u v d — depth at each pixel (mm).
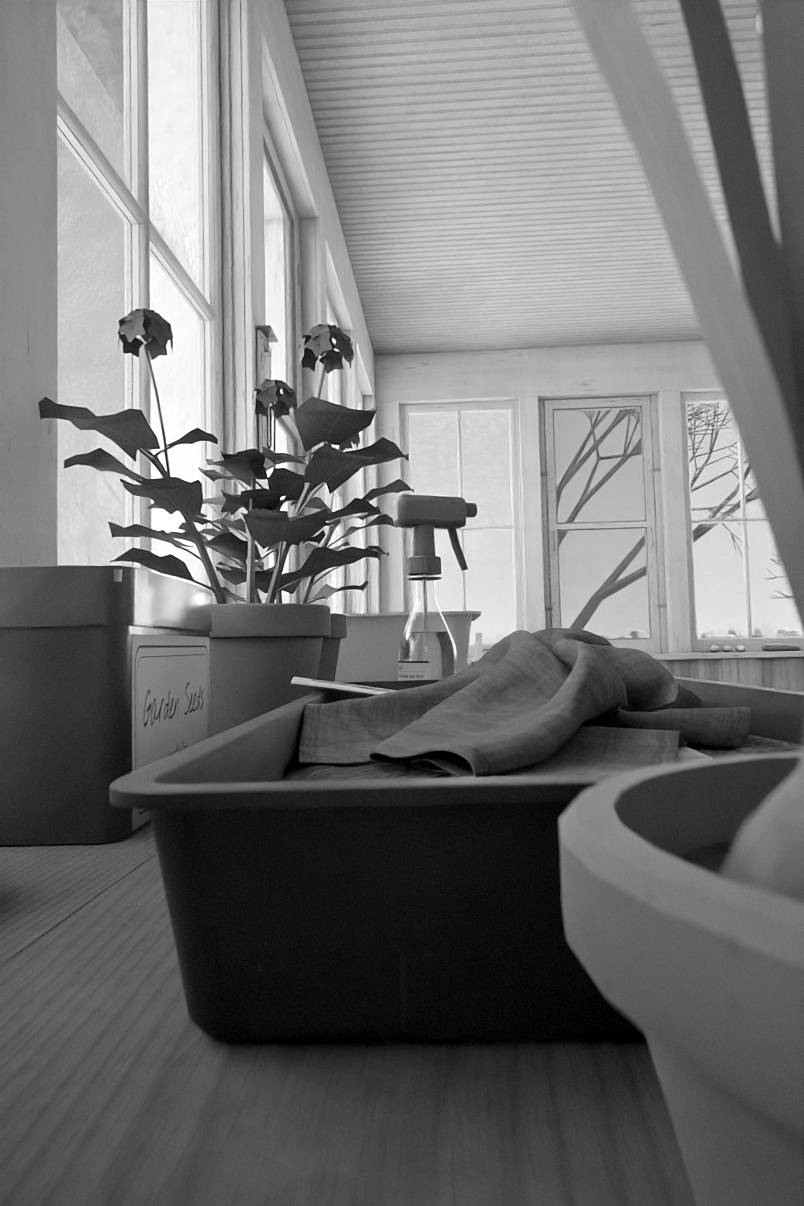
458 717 380
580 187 2856
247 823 183
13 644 401
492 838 182
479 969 184
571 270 3487
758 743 398
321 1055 186
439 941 184
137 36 1191
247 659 689
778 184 97
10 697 400
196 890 184
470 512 839
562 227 3125
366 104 2393
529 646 410
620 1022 184
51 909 297
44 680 400
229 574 839
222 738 278
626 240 3241
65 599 400
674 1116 93
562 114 2459
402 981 185
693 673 4241
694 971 69
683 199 98
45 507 736
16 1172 147
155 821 187
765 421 96
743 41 2183
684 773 139
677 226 101
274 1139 155
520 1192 139
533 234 3173
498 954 184
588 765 327
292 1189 141
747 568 4306
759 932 64
